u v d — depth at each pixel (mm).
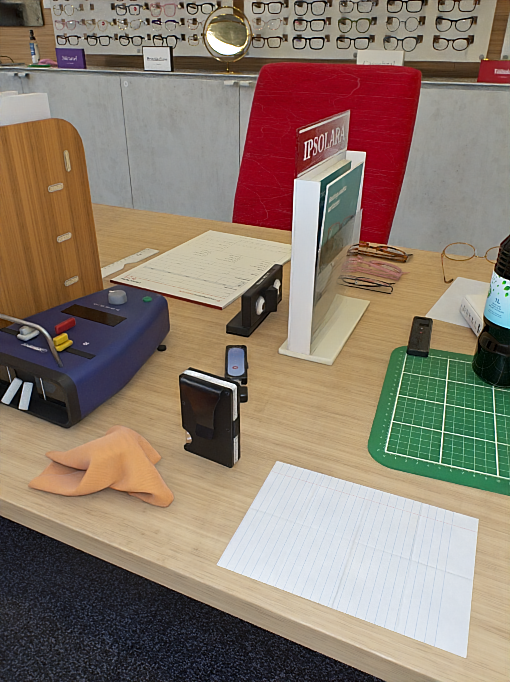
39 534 1352
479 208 2099
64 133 651
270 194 1532
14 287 636
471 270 936
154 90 2441
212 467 504
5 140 582
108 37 2550
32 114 616
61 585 1227
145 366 658
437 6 2020
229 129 2376
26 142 606
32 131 610
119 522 446
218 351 690
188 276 892
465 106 1968
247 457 516
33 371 532
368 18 2077
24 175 614
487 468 501
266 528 442
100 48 2656
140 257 977
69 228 693
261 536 434
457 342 714
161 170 2608
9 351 564
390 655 352
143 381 629
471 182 2070
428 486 484
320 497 472
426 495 475
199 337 722
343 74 1430
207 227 1139
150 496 462
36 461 510
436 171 2104
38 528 465
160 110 2472
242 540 431
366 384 626
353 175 671
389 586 396
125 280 876
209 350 692
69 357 554
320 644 373
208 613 1170
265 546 426
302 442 536
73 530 442
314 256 606
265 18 2285
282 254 985
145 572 425
